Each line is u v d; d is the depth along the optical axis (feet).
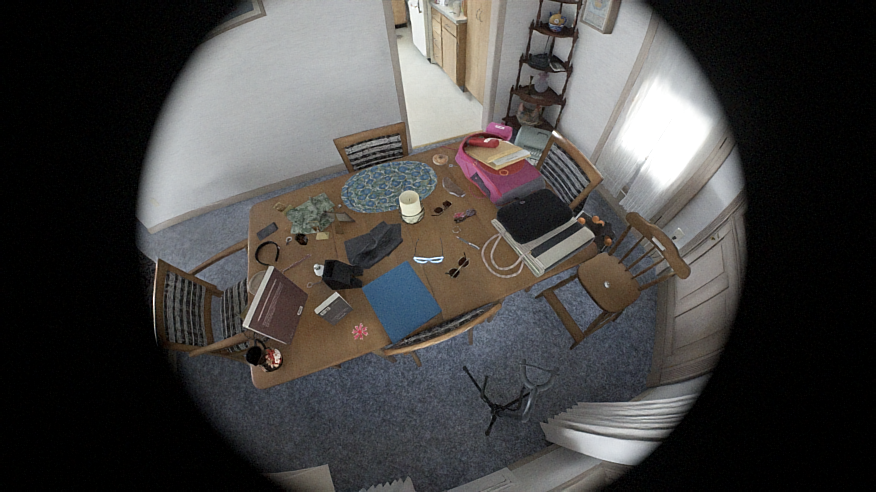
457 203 4.824
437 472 4.407
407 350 3.121
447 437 4.749
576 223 4.138
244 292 4.925
